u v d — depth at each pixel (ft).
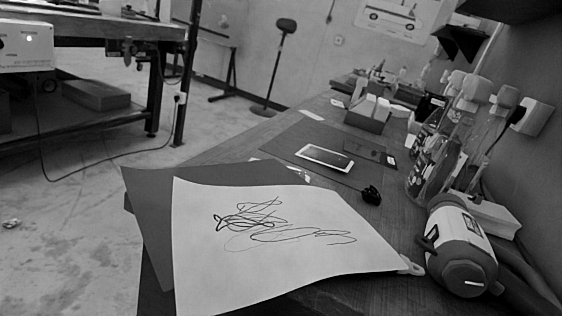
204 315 1.081
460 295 1.225
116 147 7.216
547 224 1.908
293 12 12.264
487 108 3.779
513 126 2.570
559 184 1.947
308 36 12.358
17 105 6.105
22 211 4.728
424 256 1.548
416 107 5.838
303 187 1.765
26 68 4.226
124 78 12.034
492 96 3.600
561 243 1.731
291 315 1.246
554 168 2.060
